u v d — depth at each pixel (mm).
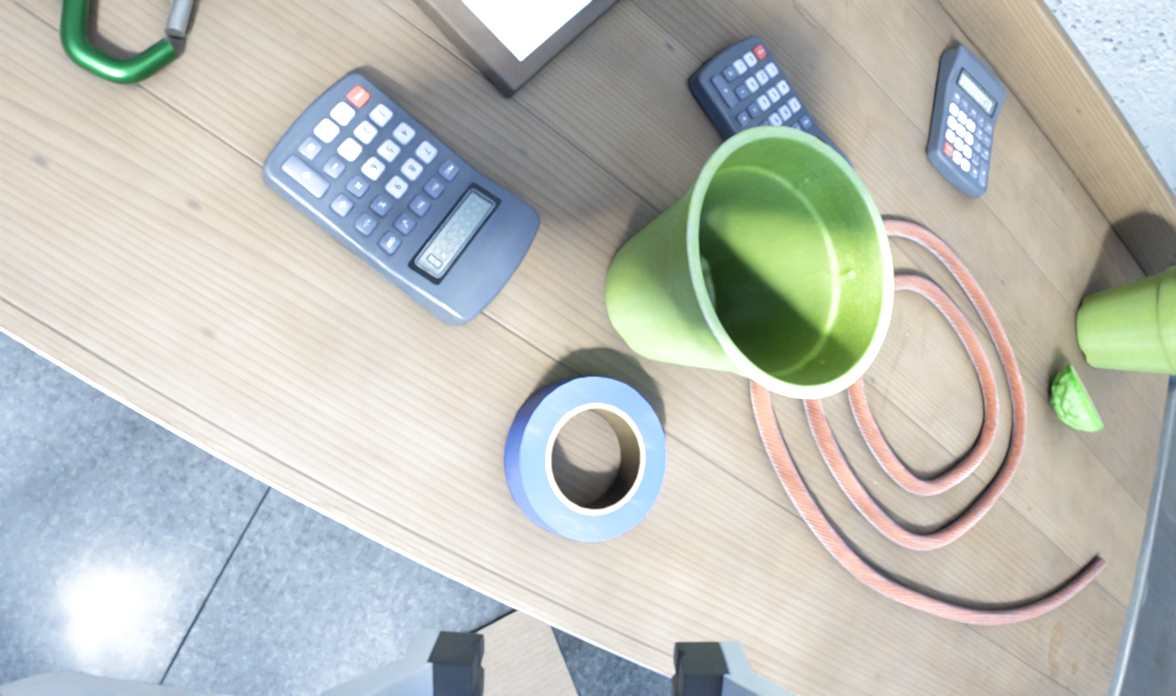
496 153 360
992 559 528
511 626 1234
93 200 269
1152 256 690
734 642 153
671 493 390
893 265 498
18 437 913
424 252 324
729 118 418
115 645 946
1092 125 595
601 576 365
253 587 1051
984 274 555
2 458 900
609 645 364
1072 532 594
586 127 386
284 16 313
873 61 514
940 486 486
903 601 461
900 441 484
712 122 430
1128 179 625
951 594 500
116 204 274
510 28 356
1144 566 671
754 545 414
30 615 895
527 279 361
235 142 299
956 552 506
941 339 517
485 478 341
